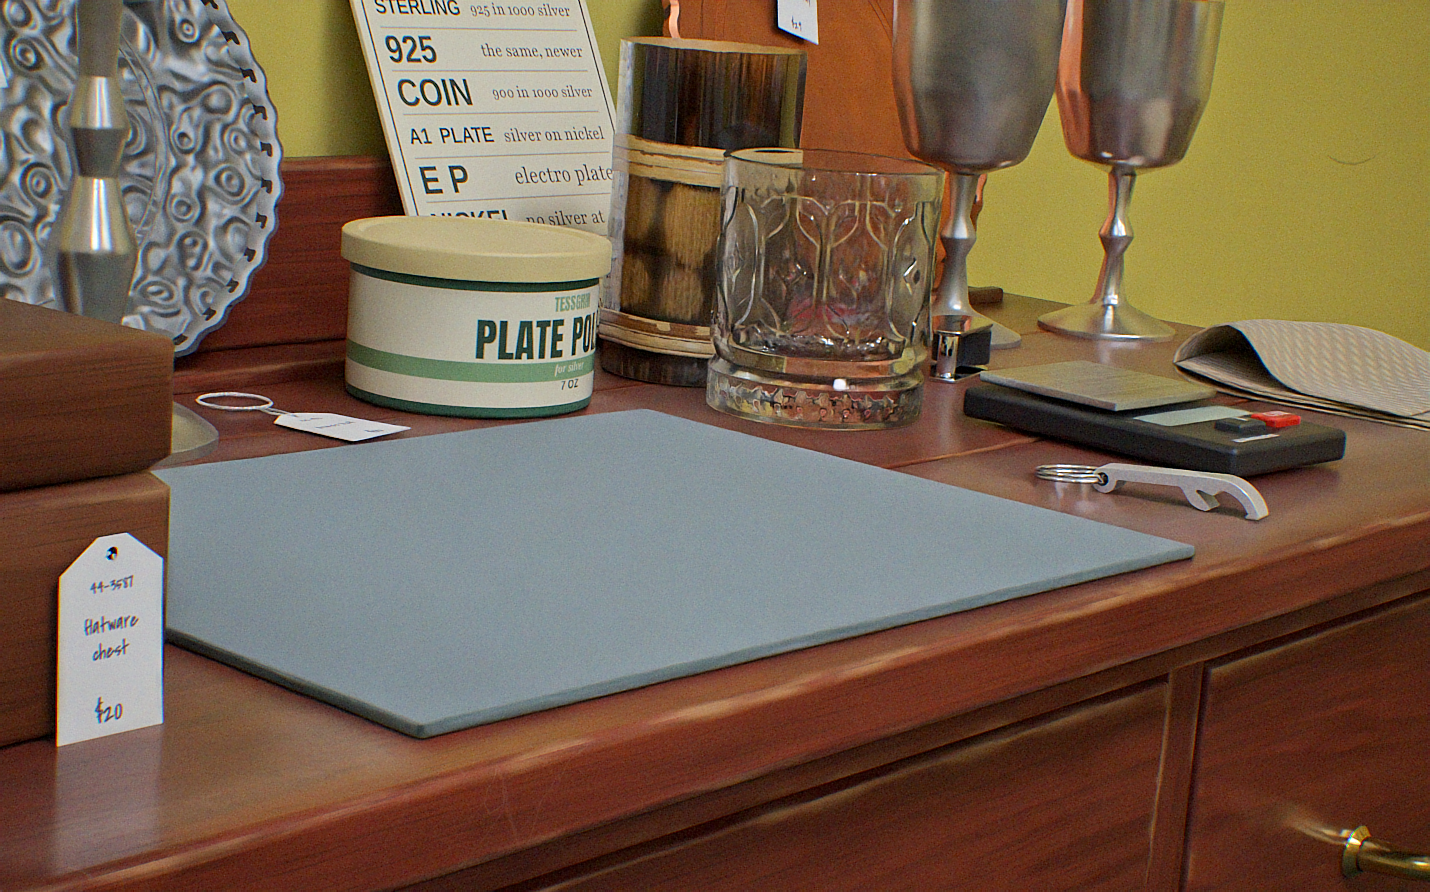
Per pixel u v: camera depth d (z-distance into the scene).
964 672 0.730
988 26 1.174
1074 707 0.837
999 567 0.790
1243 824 0.932
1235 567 0.839
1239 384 1.133
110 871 0.516
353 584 0.717
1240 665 0.908
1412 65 1.877
